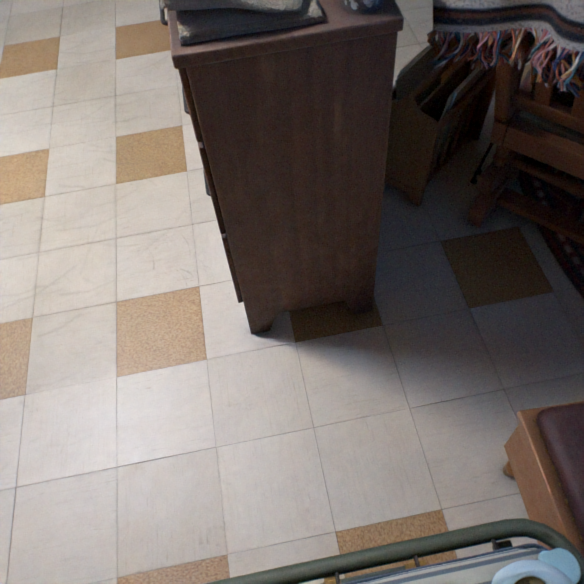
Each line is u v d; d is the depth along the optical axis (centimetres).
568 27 84.6
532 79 142.1
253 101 90.7
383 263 157.0
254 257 122.1
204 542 119.2
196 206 174.2
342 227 119.4
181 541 119.7
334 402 134.9
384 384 136.6
